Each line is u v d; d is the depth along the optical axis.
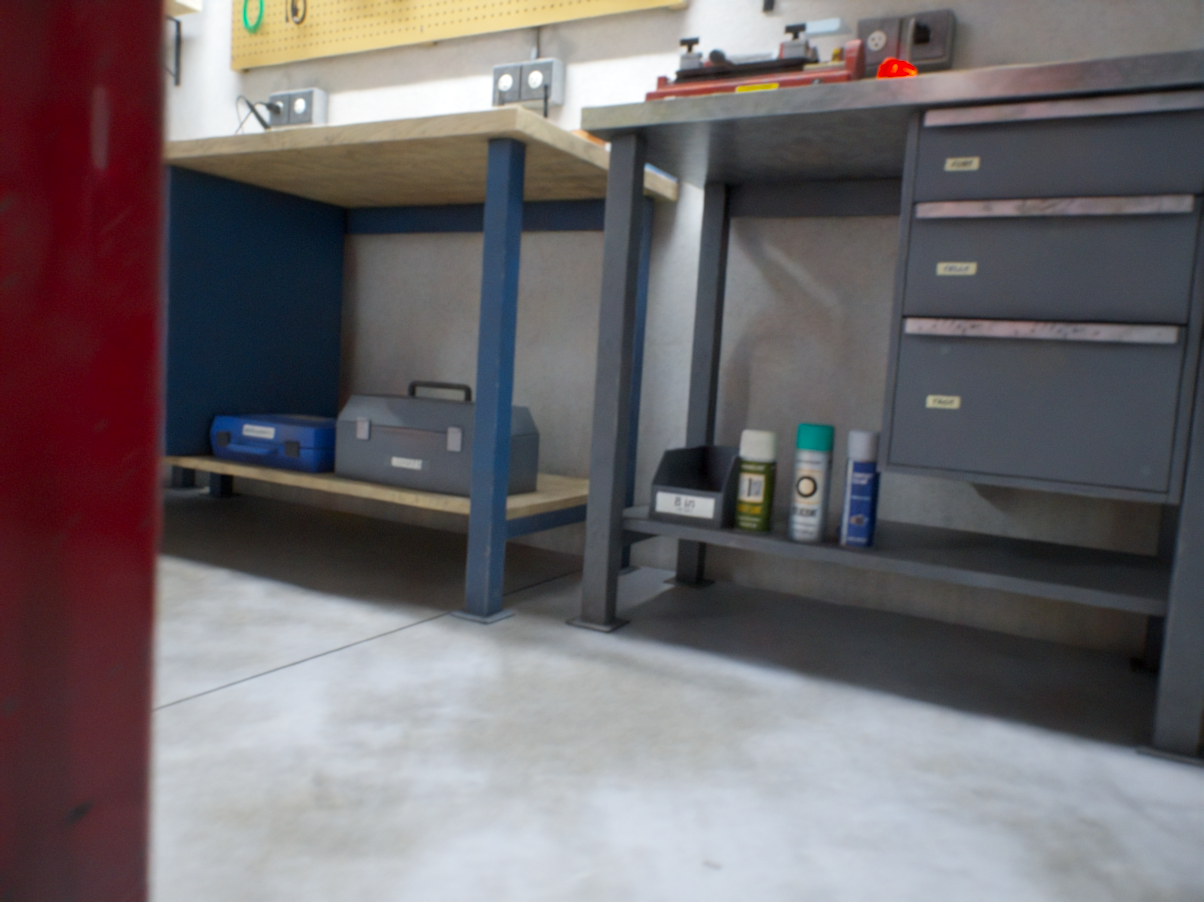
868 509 1.498
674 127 1.526
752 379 2.036
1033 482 1.302
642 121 1.523
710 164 1.783
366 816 0.940
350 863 0.852
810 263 1.959
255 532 2.302
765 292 2.011
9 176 0.277
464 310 2.417
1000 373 1.316
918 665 1.560
